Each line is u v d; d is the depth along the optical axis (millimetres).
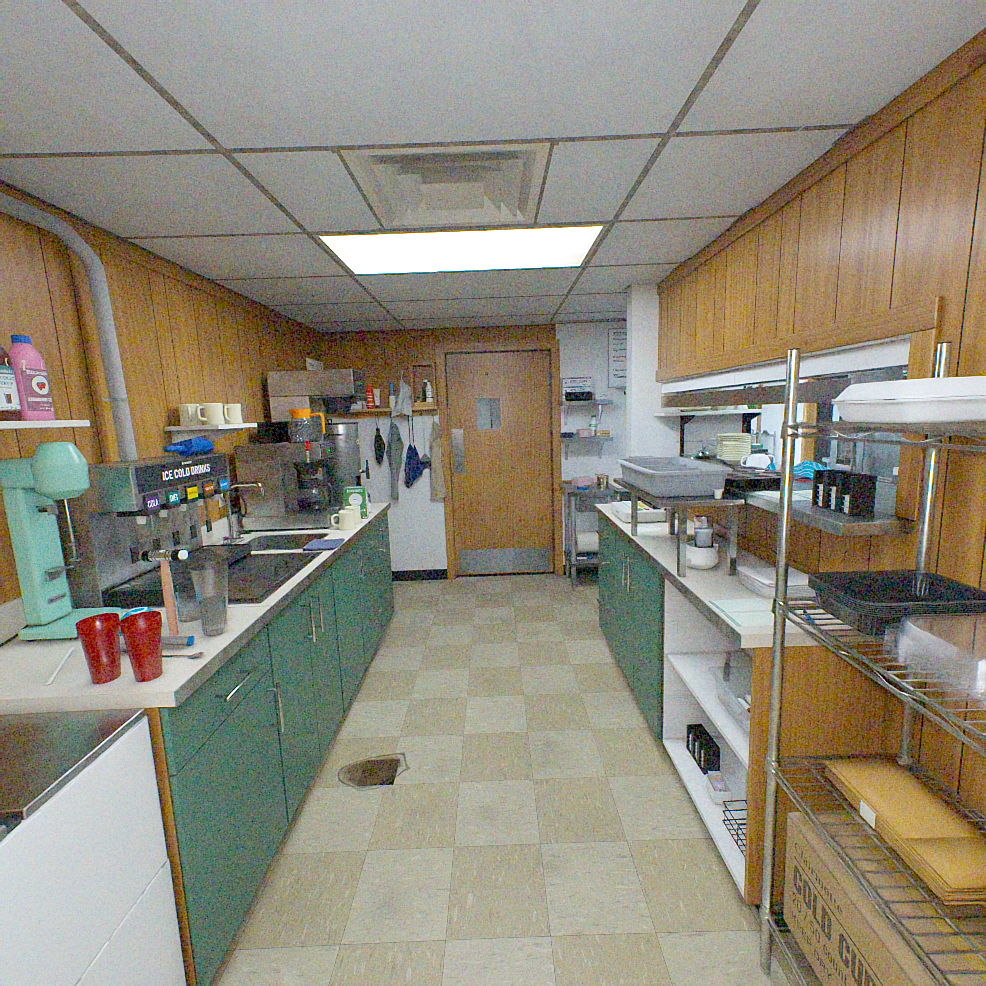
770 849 1272
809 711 1321
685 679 1832
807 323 1599
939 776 1186
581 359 4248
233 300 2783
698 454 2798
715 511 2310
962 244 1079
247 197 1634
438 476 4281
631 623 2433
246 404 2904
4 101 1126
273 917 1524
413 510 4433
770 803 1255
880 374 3884
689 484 1745
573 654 3061
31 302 1578
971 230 1059
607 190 1676
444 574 4528
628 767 2088
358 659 2638
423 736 2336
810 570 1611
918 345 1178
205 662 1248
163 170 1447
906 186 1215
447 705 2576
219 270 2393
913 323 1189
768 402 1726
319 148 1355
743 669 1886
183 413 2215
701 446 3105
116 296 1932
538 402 4371
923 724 1223
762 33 1002
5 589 1461
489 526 4539
